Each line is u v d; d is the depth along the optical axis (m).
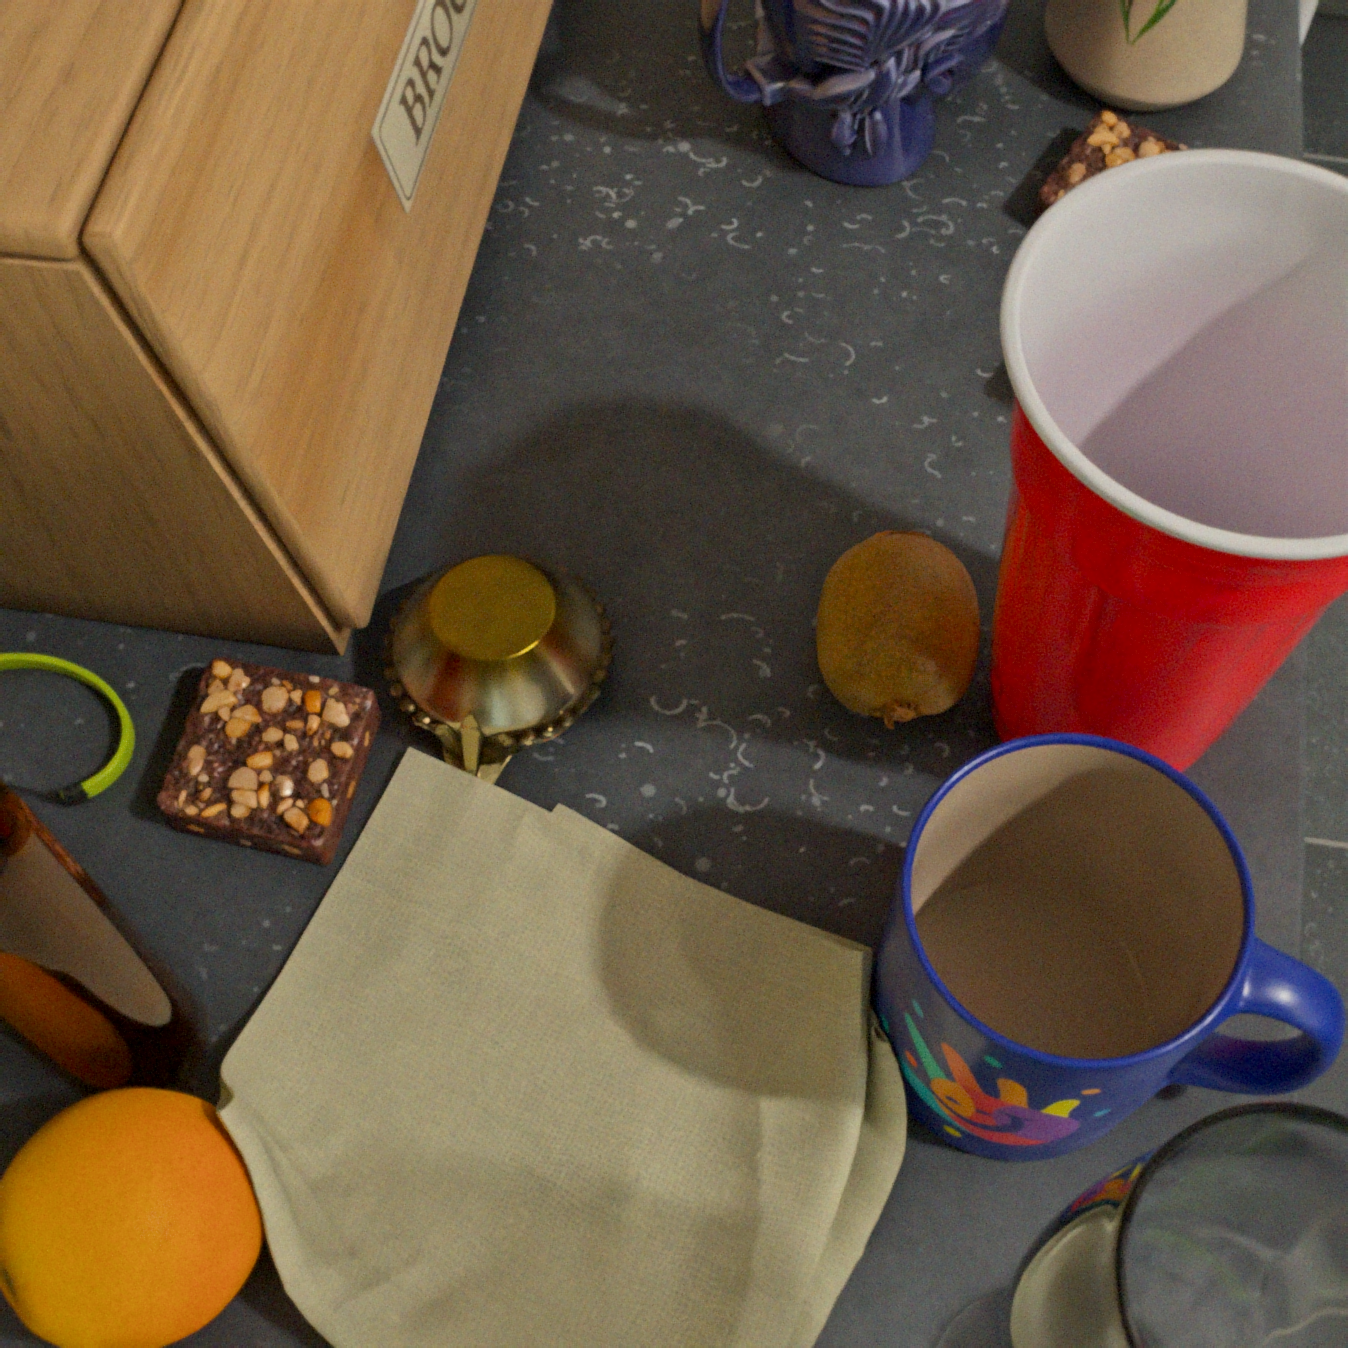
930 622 0.492
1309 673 1.547
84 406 0.431
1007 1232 0.455
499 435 0.573
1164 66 0.608
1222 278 0.414
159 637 0.541
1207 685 0.420
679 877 0.498
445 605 0.504
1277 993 0.395
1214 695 0.428
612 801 0.513
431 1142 0.464
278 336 0.448
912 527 0.555
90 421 0.437
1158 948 0.461
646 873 0.498
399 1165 0.461
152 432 0.437
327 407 0.480
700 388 0.581
